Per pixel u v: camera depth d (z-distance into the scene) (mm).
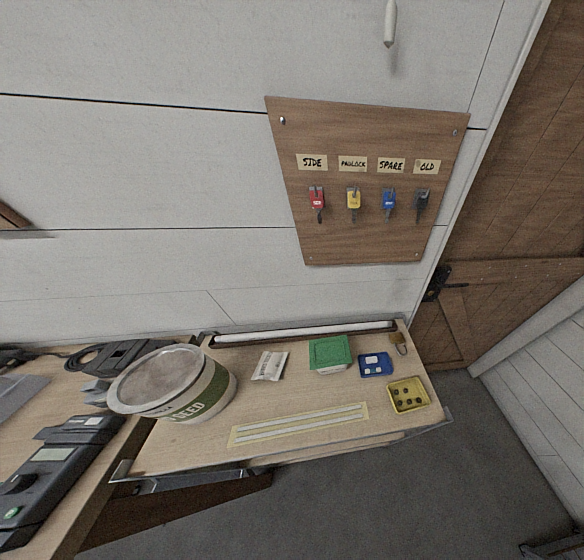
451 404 1301
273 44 196
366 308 572
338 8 186
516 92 301
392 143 264
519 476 1032
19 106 202
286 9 183
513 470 1050
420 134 261
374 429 383
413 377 450
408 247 405
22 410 380
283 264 406
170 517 430
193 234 331
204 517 874
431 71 227
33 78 191
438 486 988
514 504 951
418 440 1136
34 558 253
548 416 980
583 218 535
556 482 973
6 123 210
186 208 298
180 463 331
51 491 282
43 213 276
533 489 995
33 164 237
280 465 937
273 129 235
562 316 832
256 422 382
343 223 342
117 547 801
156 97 211
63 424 338
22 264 326
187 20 179
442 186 318
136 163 250
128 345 450
